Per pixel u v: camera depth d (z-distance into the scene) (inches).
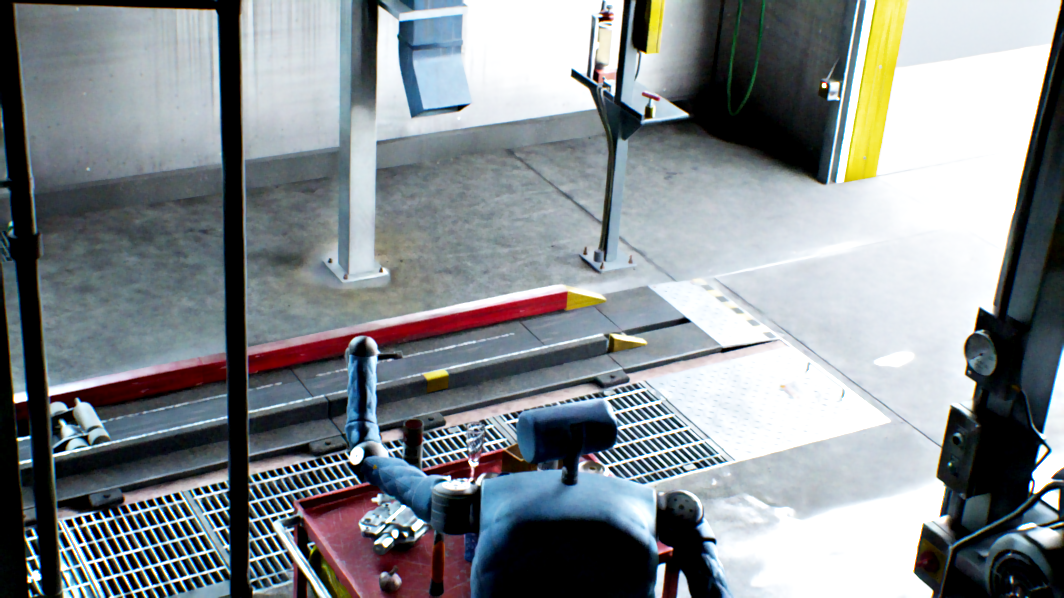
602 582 141.78
